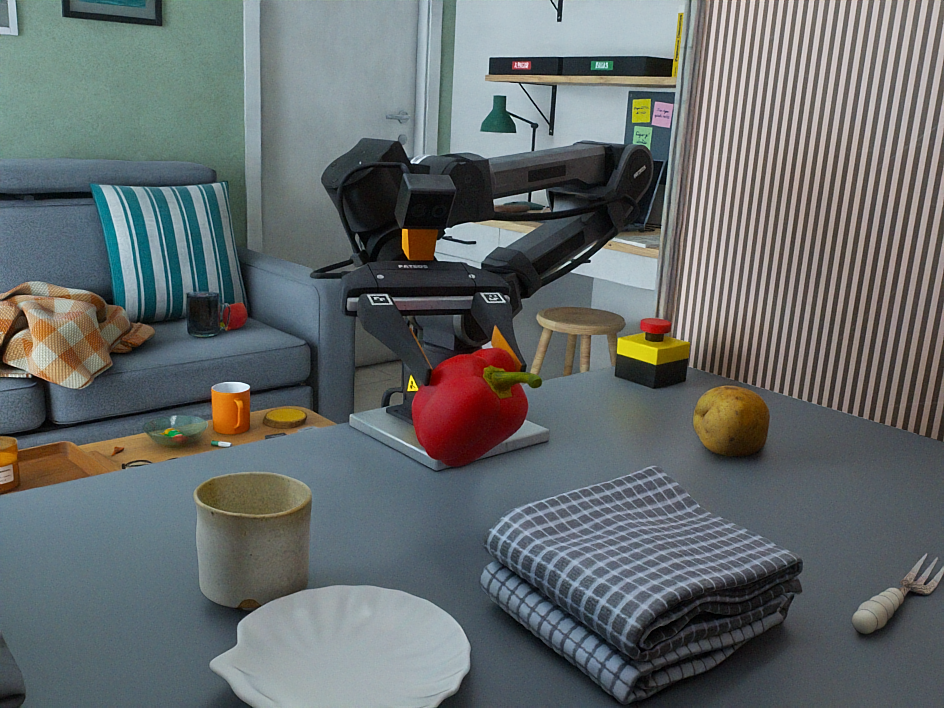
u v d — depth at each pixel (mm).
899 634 636
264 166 3403
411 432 938
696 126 1229
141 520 747
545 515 626
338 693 526
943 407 1028
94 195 2619
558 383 1179
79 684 538
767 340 1189
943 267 1008
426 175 763
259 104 3262
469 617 630
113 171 2698
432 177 763
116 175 2701
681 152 1232
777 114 1137
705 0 1191
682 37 1205
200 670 557
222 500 648
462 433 648
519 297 951
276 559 602
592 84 3064
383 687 534
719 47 1187
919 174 1015
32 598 626
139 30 2946
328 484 835
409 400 990
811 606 666
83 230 2671
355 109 3603
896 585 703
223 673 518
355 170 789
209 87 3140
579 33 3268
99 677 546
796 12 1100
